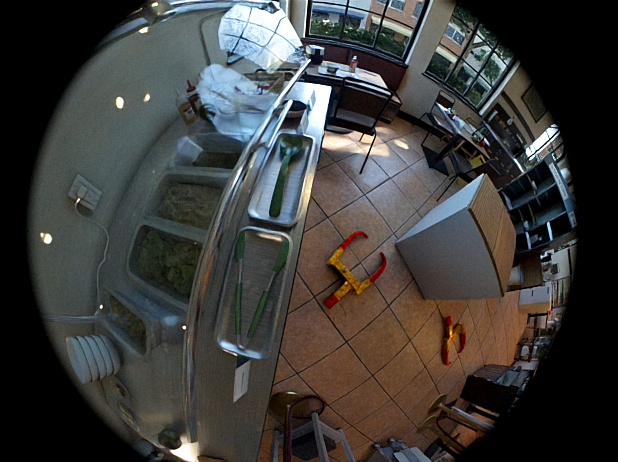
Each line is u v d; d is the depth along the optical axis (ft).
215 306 0.918
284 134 1.407
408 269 3.924
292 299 3.563
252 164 1.283
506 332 2.801
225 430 0.536
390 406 2.458
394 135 5.876
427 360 2.968
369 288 3.724
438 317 3.443
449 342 2.895
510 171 3.947
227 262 1.023
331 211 4.344
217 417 0.589
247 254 1.057
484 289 1.693
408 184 4.922
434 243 2.784
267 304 0.960
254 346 0.858
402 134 6.010
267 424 2.241
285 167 1.191
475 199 1.792
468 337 3.091
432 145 6.122
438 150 6.058
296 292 3.622
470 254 1.944
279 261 0.938
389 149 5.458
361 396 2.679
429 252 3.010
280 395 2.623
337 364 3.052
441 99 4.139
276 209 1.142
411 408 2.314
